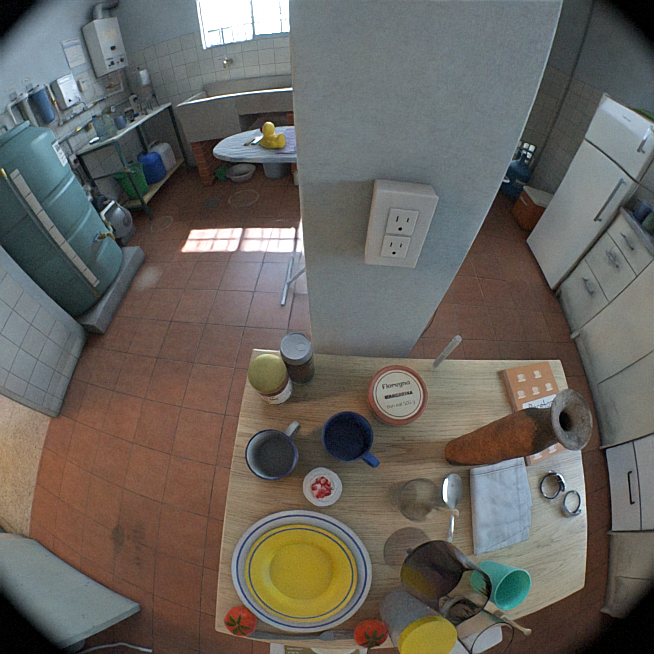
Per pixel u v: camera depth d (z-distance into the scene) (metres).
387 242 0.318
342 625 0.263
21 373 0.843
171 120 2.127
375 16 0.133
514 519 0.342
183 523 0.877
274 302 1.542
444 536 0.351
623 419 0.826
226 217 2.019
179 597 0.663
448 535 0.345
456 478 0.405
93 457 0.986
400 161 0.255
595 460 0.926
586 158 1.045
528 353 1.340
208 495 0.964
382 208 0.278
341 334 0.588
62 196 0.942
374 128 0.227
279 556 0.335
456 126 0.211
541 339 1.390
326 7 0.129
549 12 0.082
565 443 0.175
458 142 0.225
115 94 1.570
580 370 1.252
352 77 0.185
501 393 0.498
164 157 2.146
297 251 1.777
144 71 1.441
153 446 1.066
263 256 1.754
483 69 0.155
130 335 1.410
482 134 0.211
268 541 0.341
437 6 0.115
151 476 0.982
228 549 0.341
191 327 1.447
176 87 1.824
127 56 1.413
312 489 0.371
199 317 1.485
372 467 0.405
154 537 0.817
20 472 0.818
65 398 1.147
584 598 0.468
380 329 0.558
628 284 0.885
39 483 0.822
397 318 0.518
